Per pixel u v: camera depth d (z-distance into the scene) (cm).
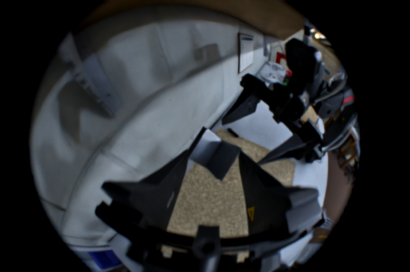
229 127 44.3
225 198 28.9
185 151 10.6
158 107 20.4
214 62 26.3
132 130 17.9
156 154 26.5
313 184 20.7
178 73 19.5
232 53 30.5
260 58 70.0
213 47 22.0
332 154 74.6
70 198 7.7
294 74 7.5
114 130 14.9
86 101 8.5
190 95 26.1
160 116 22.0
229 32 22.2
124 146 17.8
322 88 6.2
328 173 64.3
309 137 6.0
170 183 7.5
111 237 20.6
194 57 19.9
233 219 24.4
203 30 16.1
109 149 15.1
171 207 7.7
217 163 9.3
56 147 5.3
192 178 34.4
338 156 59.3
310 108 35.2
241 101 11.7
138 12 5.3
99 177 14.4
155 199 5.6
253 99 12.6
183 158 9.6
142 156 22.9
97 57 6.4
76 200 9.0
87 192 12.0
